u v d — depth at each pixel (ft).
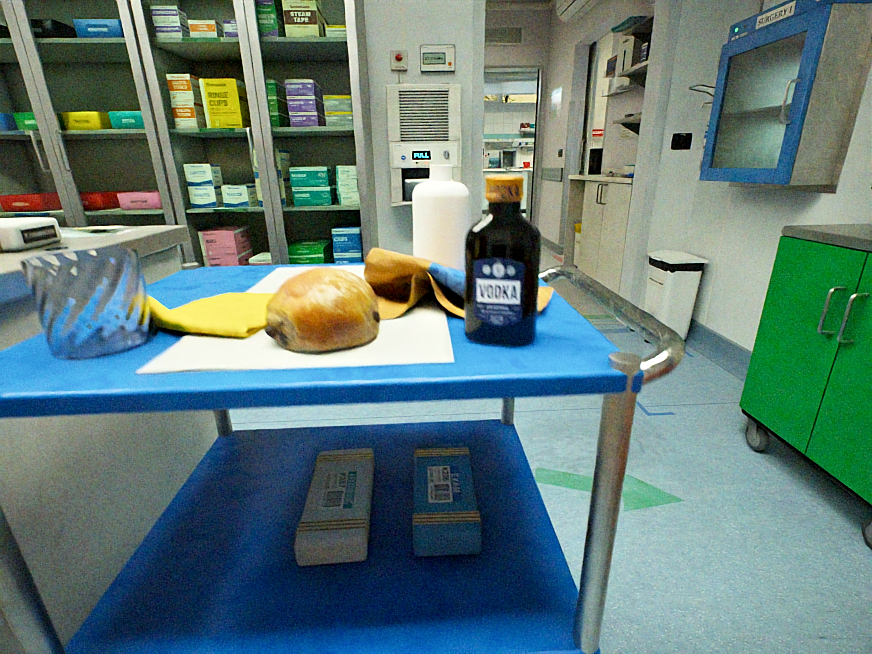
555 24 16.312
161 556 1.829
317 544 1.737
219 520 2.012
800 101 5.376
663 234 8.722
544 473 4.969
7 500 1.523
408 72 7.538
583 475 4.927
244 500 2.130
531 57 17.246
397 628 1.529
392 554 1.820
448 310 1.586
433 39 7.392
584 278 1.975
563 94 15.694
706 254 8.193
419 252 2.003
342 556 1.763
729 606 3.455
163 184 6.649
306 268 2.262
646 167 8.317
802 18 5.311
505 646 1.466
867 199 5.236
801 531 4.140
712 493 4.631
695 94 7.889
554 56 16.547
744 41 6.248
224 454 2.476
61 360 1.221
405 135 7.161
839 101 5.348
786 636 3.231
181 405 1.066
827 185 5.723
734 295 7.500
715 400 6.425
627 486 4.748
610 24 12.386
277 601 1.631
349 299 1.219
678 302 8.190
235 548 1.862
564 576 1.711
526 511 2.033
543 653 1.445
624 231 9.369
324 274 1.255
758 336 4.990
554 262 15.531
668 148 8.177
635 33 9.352
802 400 4.439
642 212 8.530
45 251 1.887
